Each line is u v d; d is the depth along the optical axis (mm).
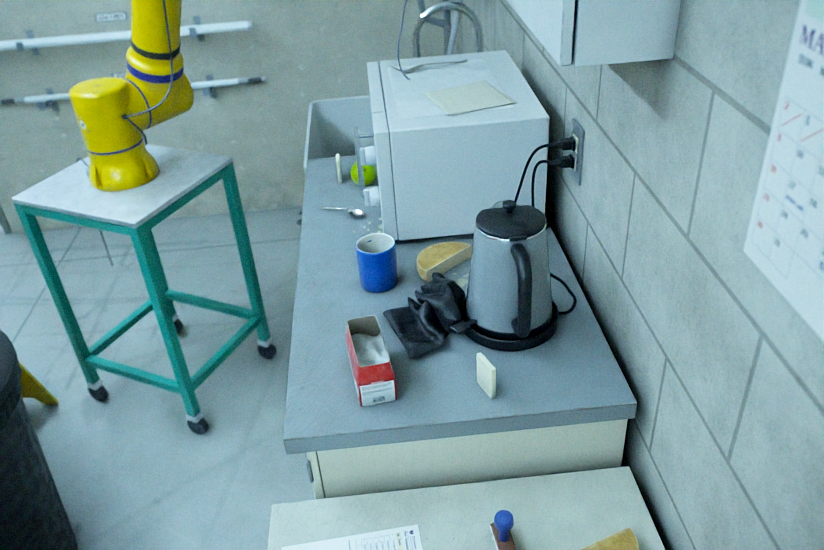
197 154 2303
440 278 1373
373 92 1640
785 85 693
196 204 3655
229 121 3431
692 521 1030
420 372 1246
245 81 3298
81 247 3487
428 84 1656
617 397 1167
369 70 1772
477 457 1231
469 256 1535
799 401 726
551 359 1254
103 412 2521
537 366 1241
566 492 1190
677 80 939
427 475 1245
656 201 1049
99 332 2909
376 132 1448
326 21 3216
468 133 1462
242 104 3391
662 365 1087
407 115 1506
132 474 2278
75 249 3475
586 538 1116
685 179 944
